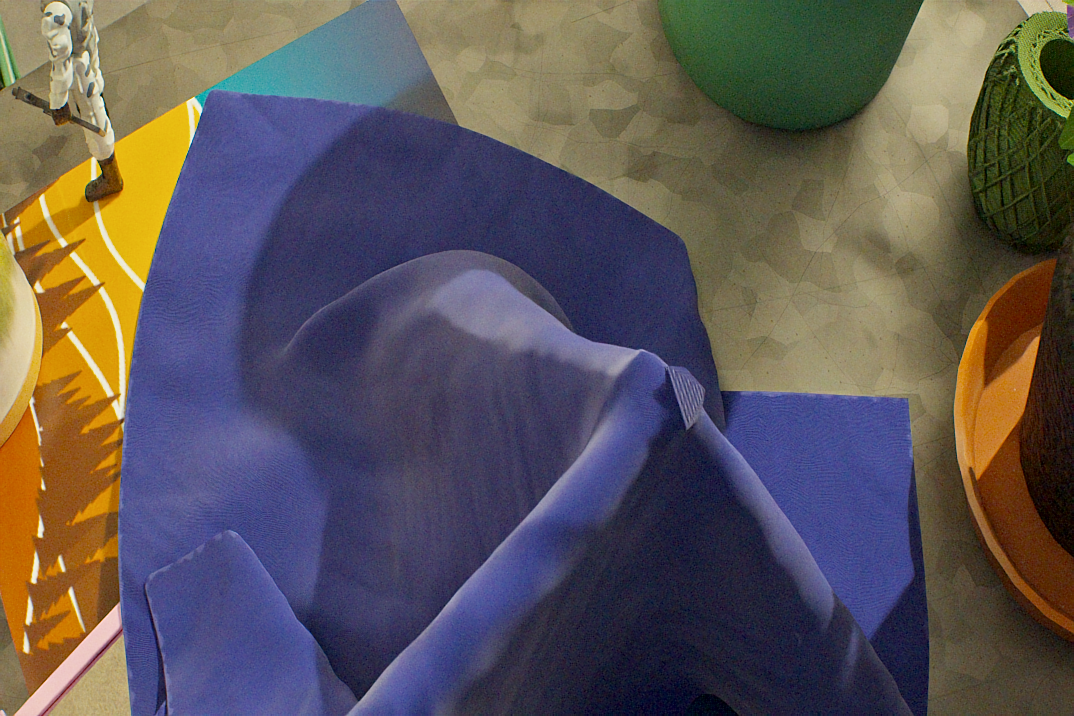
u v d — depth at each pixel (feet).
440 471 1.420
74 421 1.634
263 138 1.803
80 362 1.668
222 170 1.782
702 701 1.502
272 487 1.558
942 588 1.567
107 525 1.578
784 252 1.752
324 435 1.583
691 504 1.202
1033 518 1.581
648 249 1.740
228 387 1.649
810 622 1.276
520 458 1.276
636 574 1.274
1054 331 1.388
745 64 1.732
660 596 1.320
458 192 1.768
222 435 1.610
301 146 1.797
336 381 1.611
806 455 1.631
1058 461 1.461
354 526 1.525
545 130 1.827
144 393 1.644
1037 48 1.618
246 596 1.487
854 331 1.706
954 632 1.544
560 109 1.841
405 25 1.887
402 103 1.831
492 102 1.845
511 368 1.299
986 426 1.631
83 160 1.808
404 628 1.417
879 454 1.632
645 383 1.121
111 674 1.478
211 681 1.444
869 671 1.327
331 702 1.402
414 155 1.791
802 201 1.785
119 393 1.650
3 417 1.597
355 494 1.542
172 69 1.871
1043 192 1.628
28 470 1.605
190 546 1.530
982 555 1.583
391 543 1.476
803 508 1.603
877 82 1.805
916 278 1.739
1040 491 1.541
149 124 1.819
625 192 1.787
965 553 1.585
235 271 1.718
